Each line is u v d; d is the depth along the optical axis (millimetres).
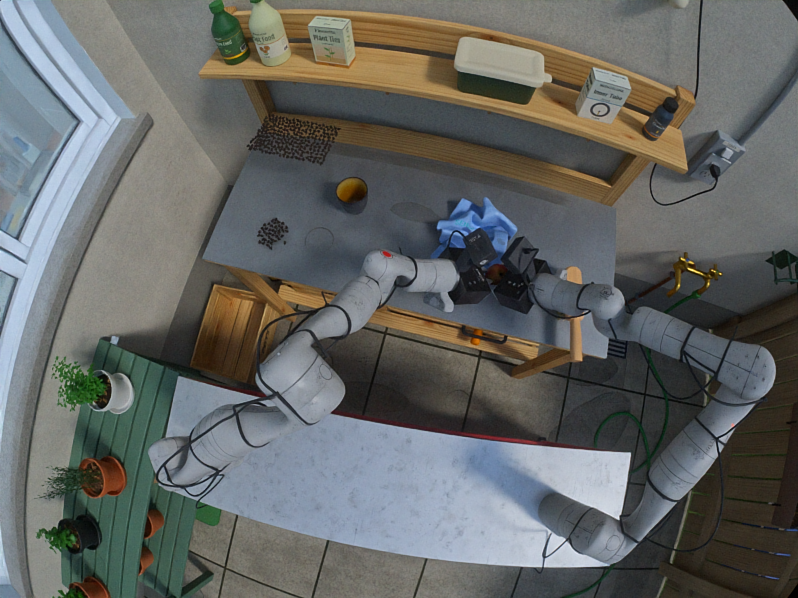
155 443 656
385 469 938
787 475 766
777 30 323
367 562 1523
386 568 1513
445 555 866
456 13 680
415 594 1470
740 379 443
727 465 1287
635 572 1417
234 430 546
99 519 945
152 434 1021
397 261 747
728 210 915
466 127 1028
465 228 1014
